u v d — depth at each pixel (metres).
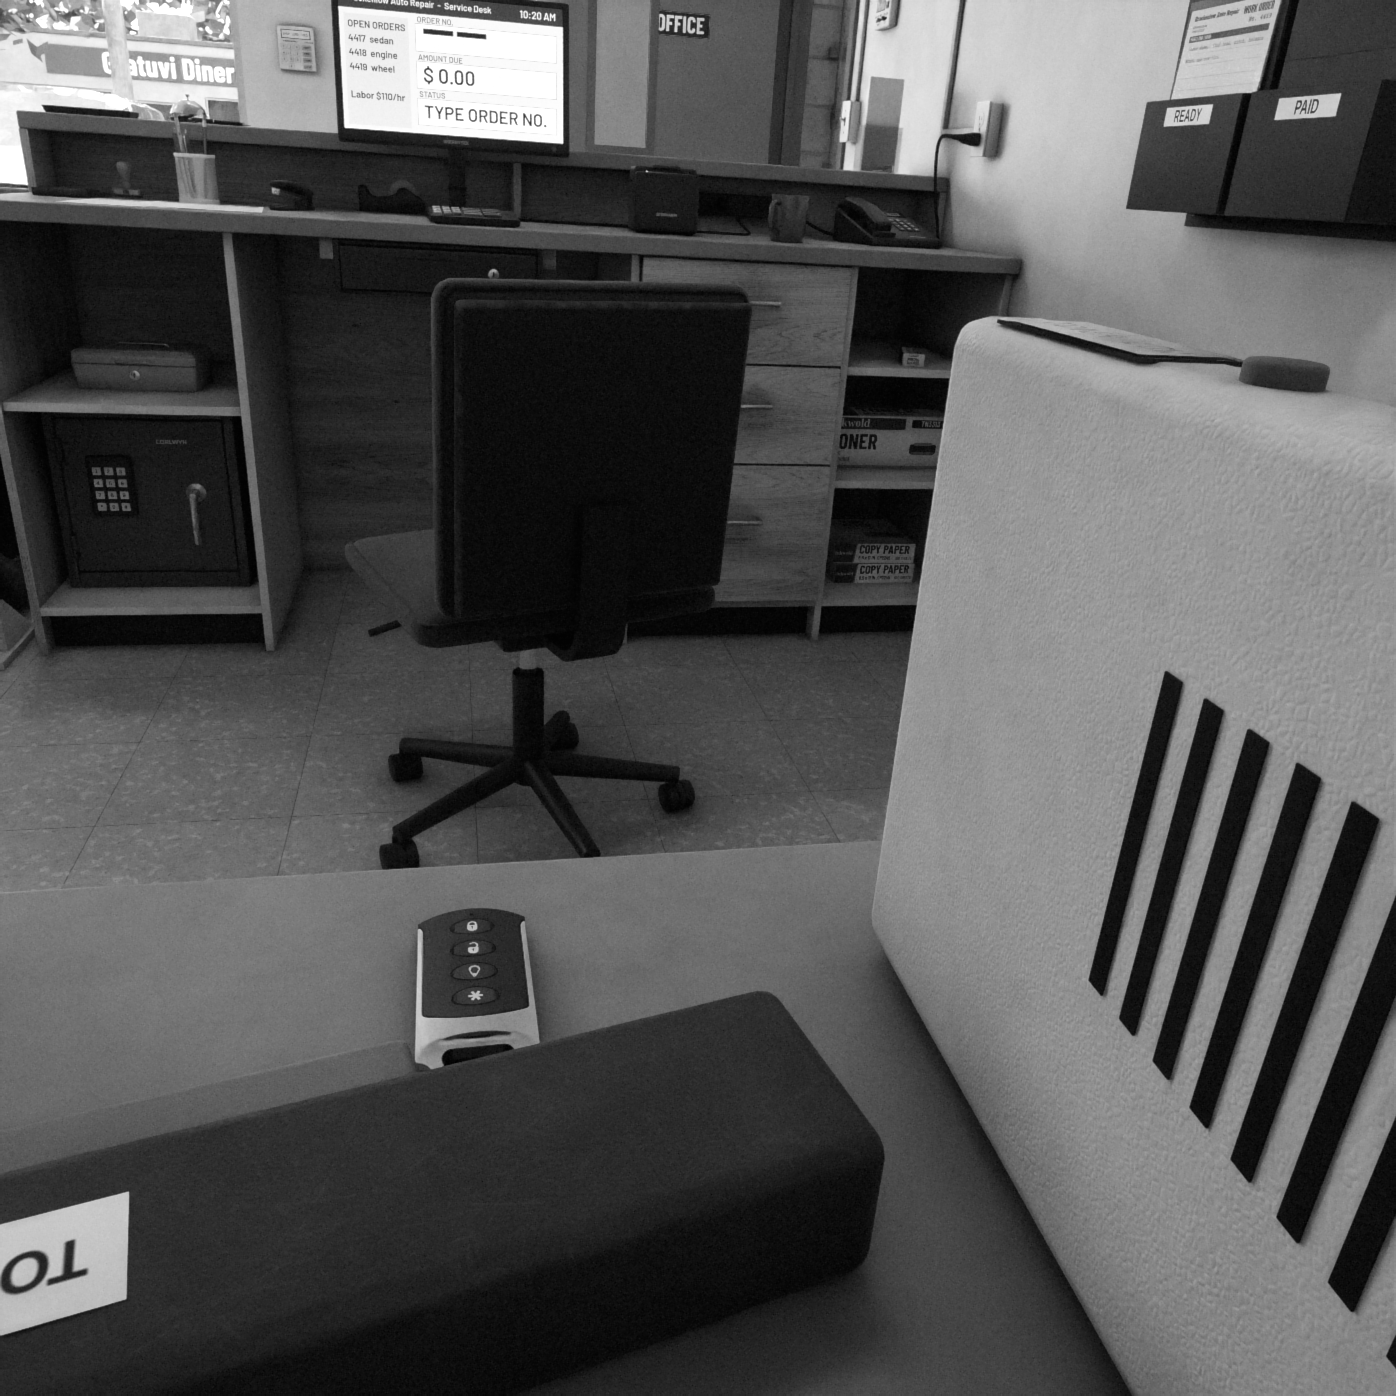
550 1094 0.251
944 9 2.846
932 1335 0.247
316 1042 0.317
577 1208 0.223
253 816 1.901
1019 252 2.507
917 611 0.320
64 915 0.363
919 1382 0.237
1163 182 1.794
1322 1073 0.172
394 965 0.350
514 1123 0.242
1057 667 0.245
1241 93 1.612
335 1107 0.243
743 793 2.077
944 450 0.298
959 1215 0.277
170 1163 0.227
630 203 2.556
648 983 0.350
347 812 1.931
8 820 1.844
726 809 2.020
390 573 1.682
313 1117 0.241
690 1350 0.240
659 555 1.579
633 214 2.477
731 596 2.696
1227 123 1.643
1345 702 0.165
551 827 1.927
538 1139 0.239
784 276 2.414
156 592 2.532
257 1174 0.226
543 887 0.393
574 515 1.482
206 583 2.581
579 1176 0.231
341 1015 0.328
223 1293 0.202
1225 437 0.189
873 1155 0.244
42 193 2.334
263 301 2.535
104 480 2.435
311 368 2.864
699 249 2.346
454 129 2.433
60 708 2.221
